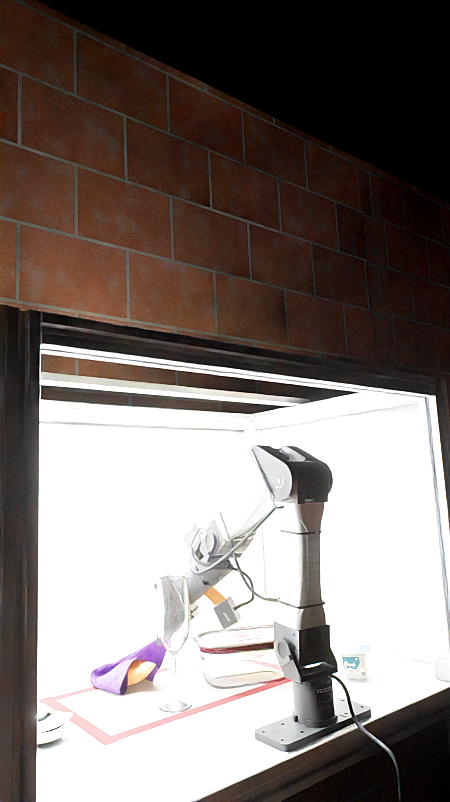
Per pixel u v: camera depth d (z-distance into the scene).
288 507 0.911
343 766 0.855
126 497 1.356
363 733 0.877
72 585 1.243
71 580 1.243
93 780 0.741
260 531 1.547
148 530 1.380
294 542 0.908
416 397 1.157
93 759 0.800
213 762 0.776
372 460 1.309
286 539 0.925
